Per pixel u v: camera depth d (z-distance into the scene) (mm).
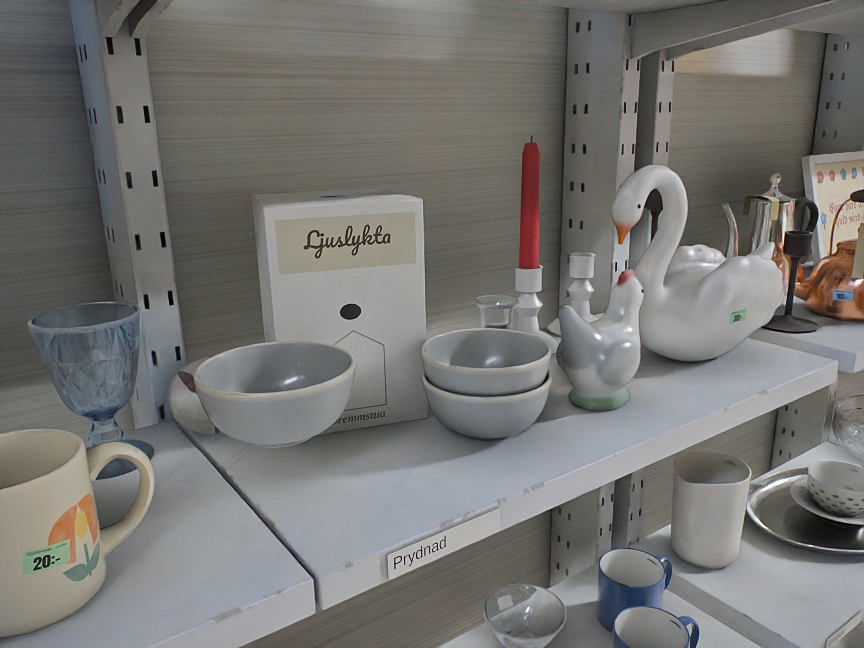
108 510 480
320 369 517
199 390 443
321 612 899
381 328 580
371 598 943
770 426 1485
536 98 914
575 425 597
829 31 1070
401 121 806
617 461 550
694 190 1151
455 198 875
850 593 976
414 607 994
